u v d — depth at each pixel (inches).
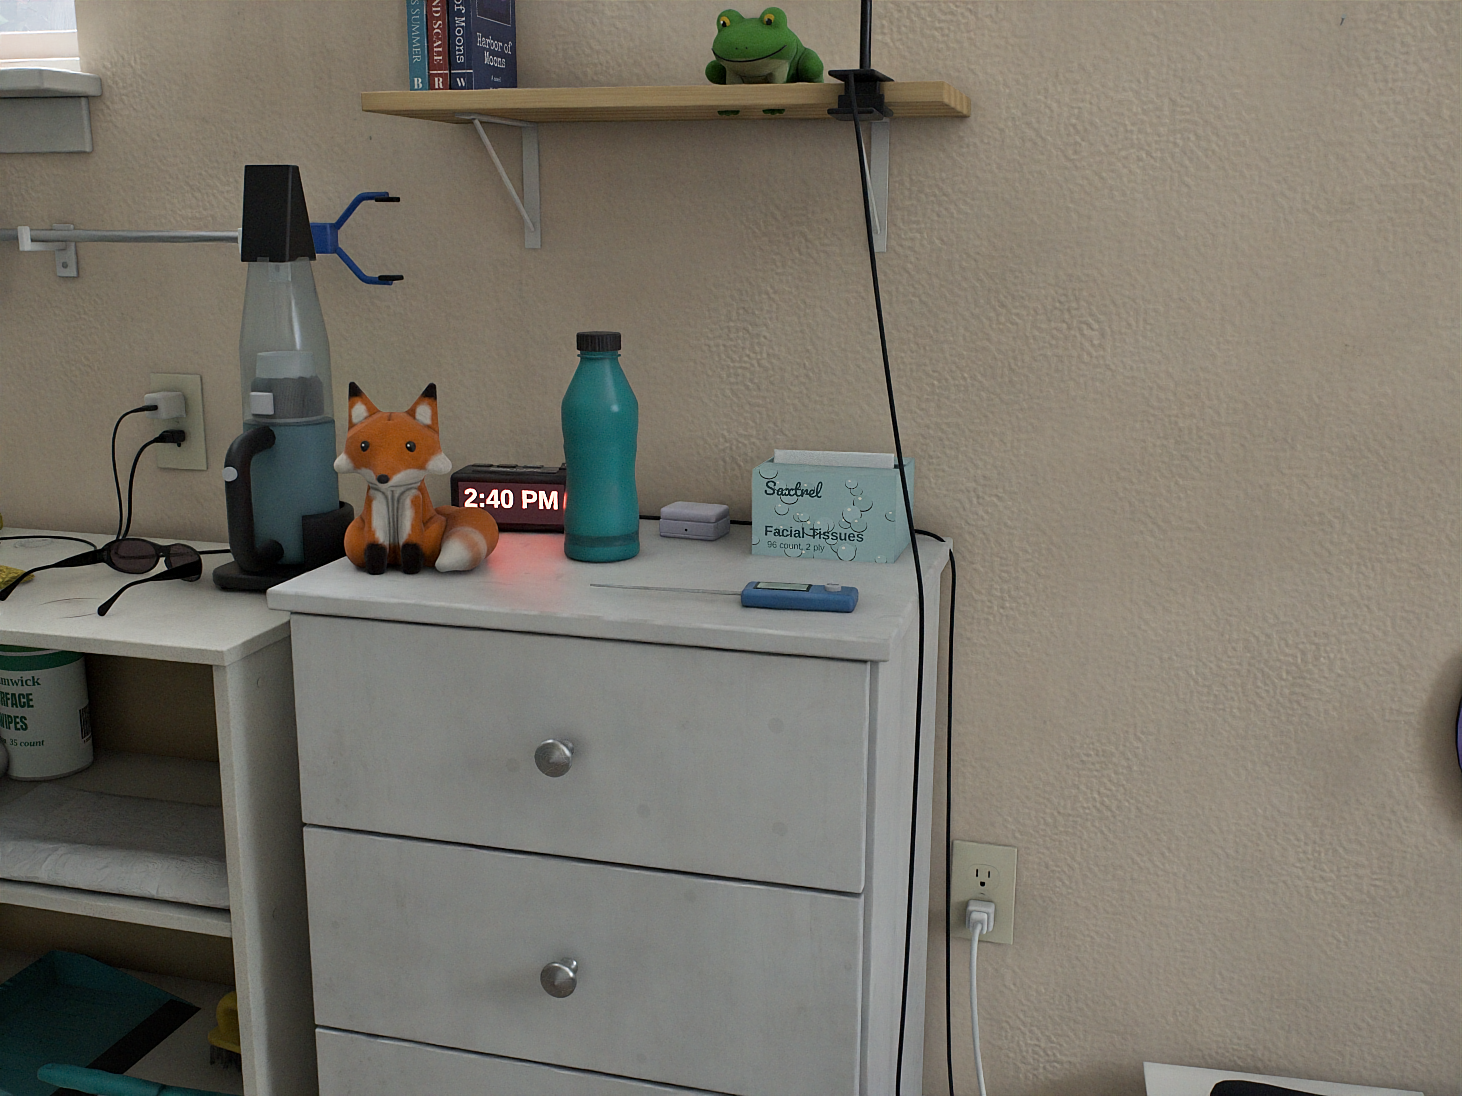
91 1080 61.00
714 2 58.66
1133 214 56.04
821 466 56.55
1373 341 54.68
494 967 51.90
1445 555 55.52
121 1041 68.42
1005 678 61.11
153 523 70.96
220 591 59.97
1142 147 55.46
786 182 59.35
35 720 68.16
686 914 49.39
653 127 60.37
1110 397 57.65
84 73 65.75
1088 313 57.23
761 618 47.56
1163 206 55.69
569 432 54.30
